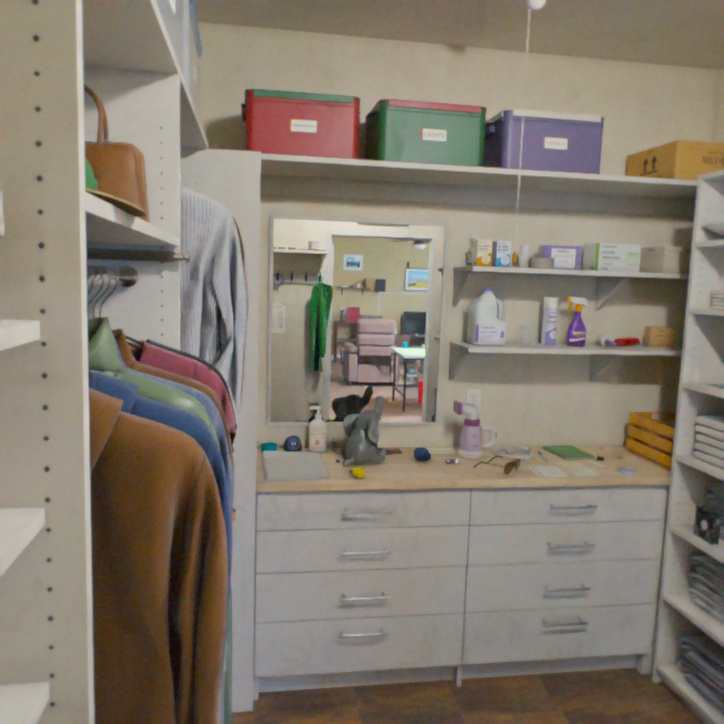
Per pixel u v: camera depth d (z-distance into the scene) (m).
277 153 2.464
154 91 1.423
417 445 3.089
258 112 2.437
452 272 3.012
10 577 0.680
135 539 0.724
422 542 2.621
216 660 0.745
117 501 0.726
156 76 1.420
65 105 0.633
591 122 2.631
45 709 0.703
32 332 0.632
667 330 3.081
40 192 0.639
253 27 2.750
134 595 0.735
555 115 2.604
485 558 2.673
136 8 1.081
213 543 0.741
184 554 0.760
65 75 0.630
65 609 0.693
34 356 0.657
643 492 2.747
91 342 0.894
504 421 3.142
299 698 2.635
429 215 2.963
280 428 2.978
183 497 0.746
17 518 0.643
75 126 0.637
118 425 0.726
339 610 2.602
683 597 2.745
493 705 2.631
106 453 0.722
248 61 2.763
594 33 2.696
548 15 2.532
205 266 1.544
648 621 2.828
